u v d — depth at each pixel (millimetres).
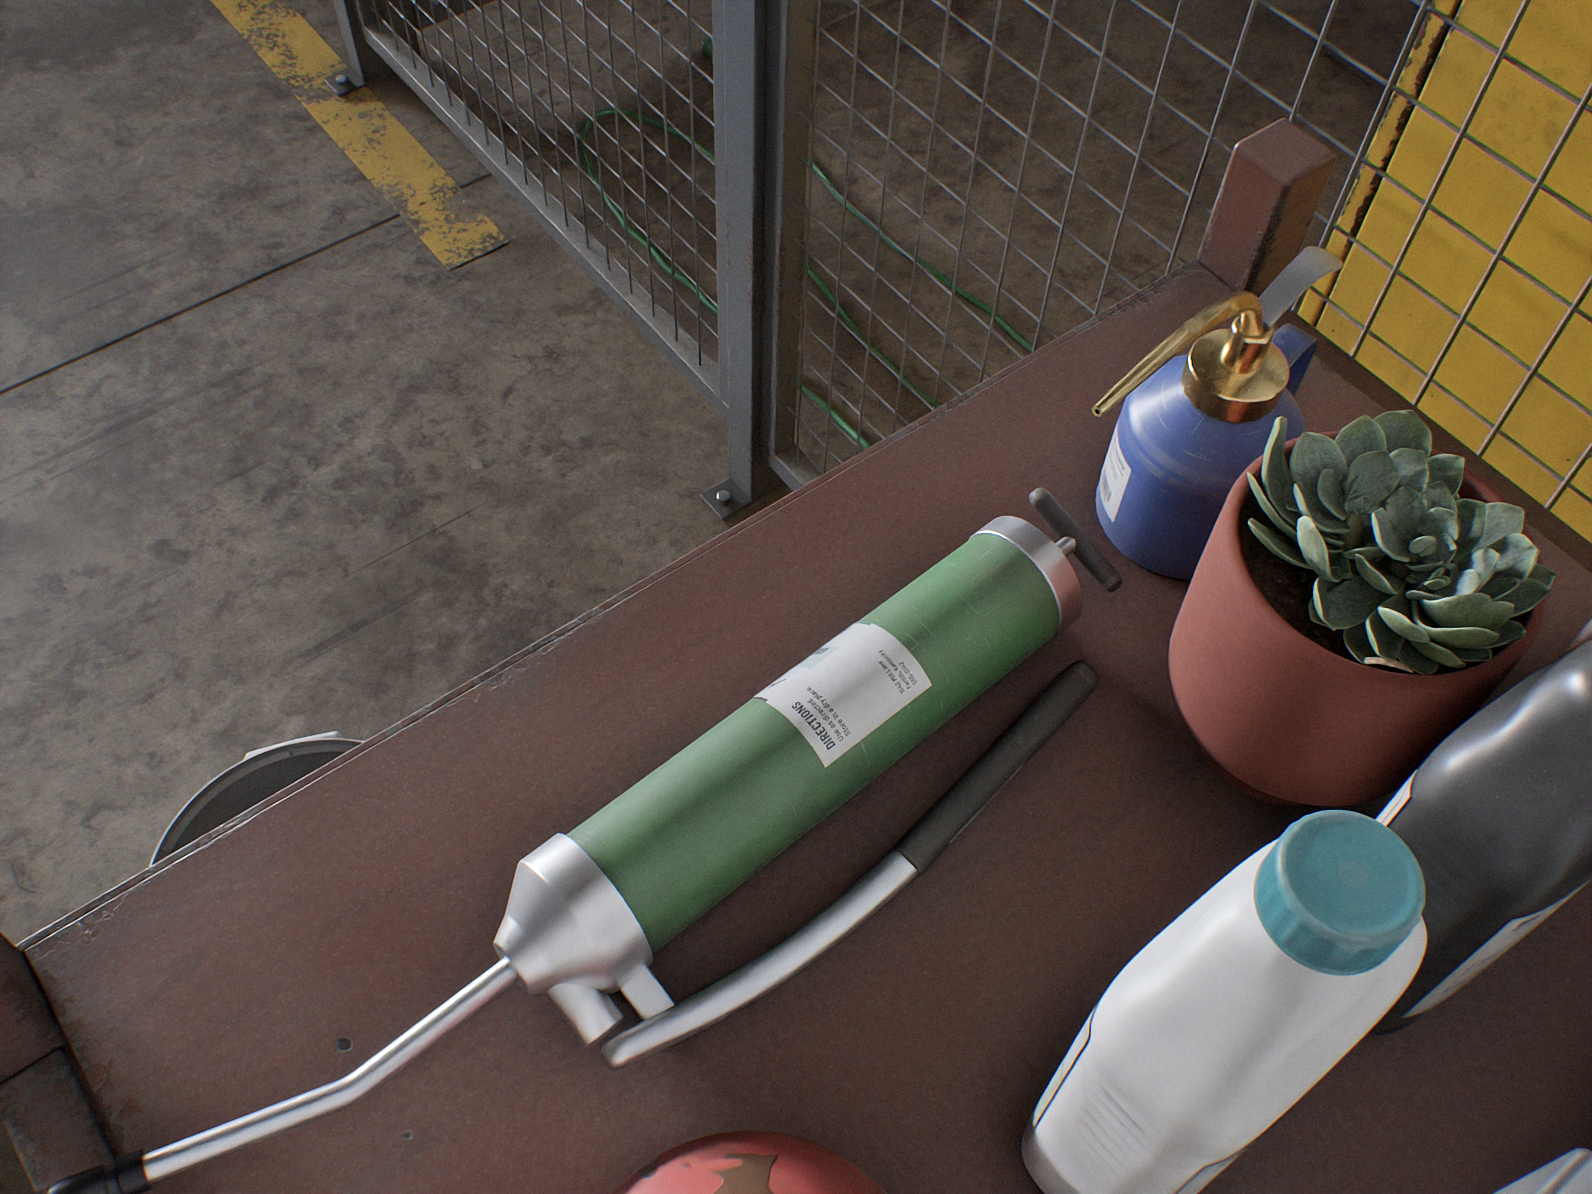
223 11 2402
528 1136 562
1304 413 778
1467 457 790
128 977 593
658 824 571
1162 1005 420
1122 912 619
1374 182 966
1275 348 653
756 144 1408
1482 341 957
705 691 674
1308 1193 558
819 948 588
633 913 559
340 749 1378
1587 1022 598
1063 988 600
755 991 576
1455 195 919
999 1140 566
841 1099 573
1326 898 379
